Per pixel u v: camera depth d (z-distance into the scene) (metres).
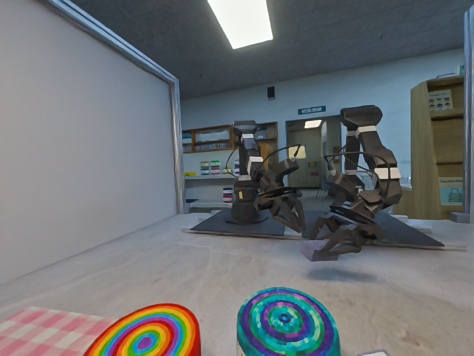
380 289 0.384
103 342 0.223
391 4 1.981
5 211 0.481
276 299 0.284
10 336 0.312
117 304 0.378
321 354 0.198
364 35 2.444
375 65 3.164
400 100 3.089
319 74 3.431
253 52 2.688
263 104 3.775
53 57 0.587
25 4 0.530
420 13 2.122
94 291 0.424
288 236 0.676
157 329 0.239
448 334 0.279
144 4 1.838
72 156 0.628
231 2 1.854
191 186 2.163
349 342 0.274
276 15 2.052
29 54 0.534
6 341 0.303
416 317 0.311
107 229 0.735
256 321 0.247
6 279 0.479
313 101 3.490
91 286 0.444
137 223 0.872
